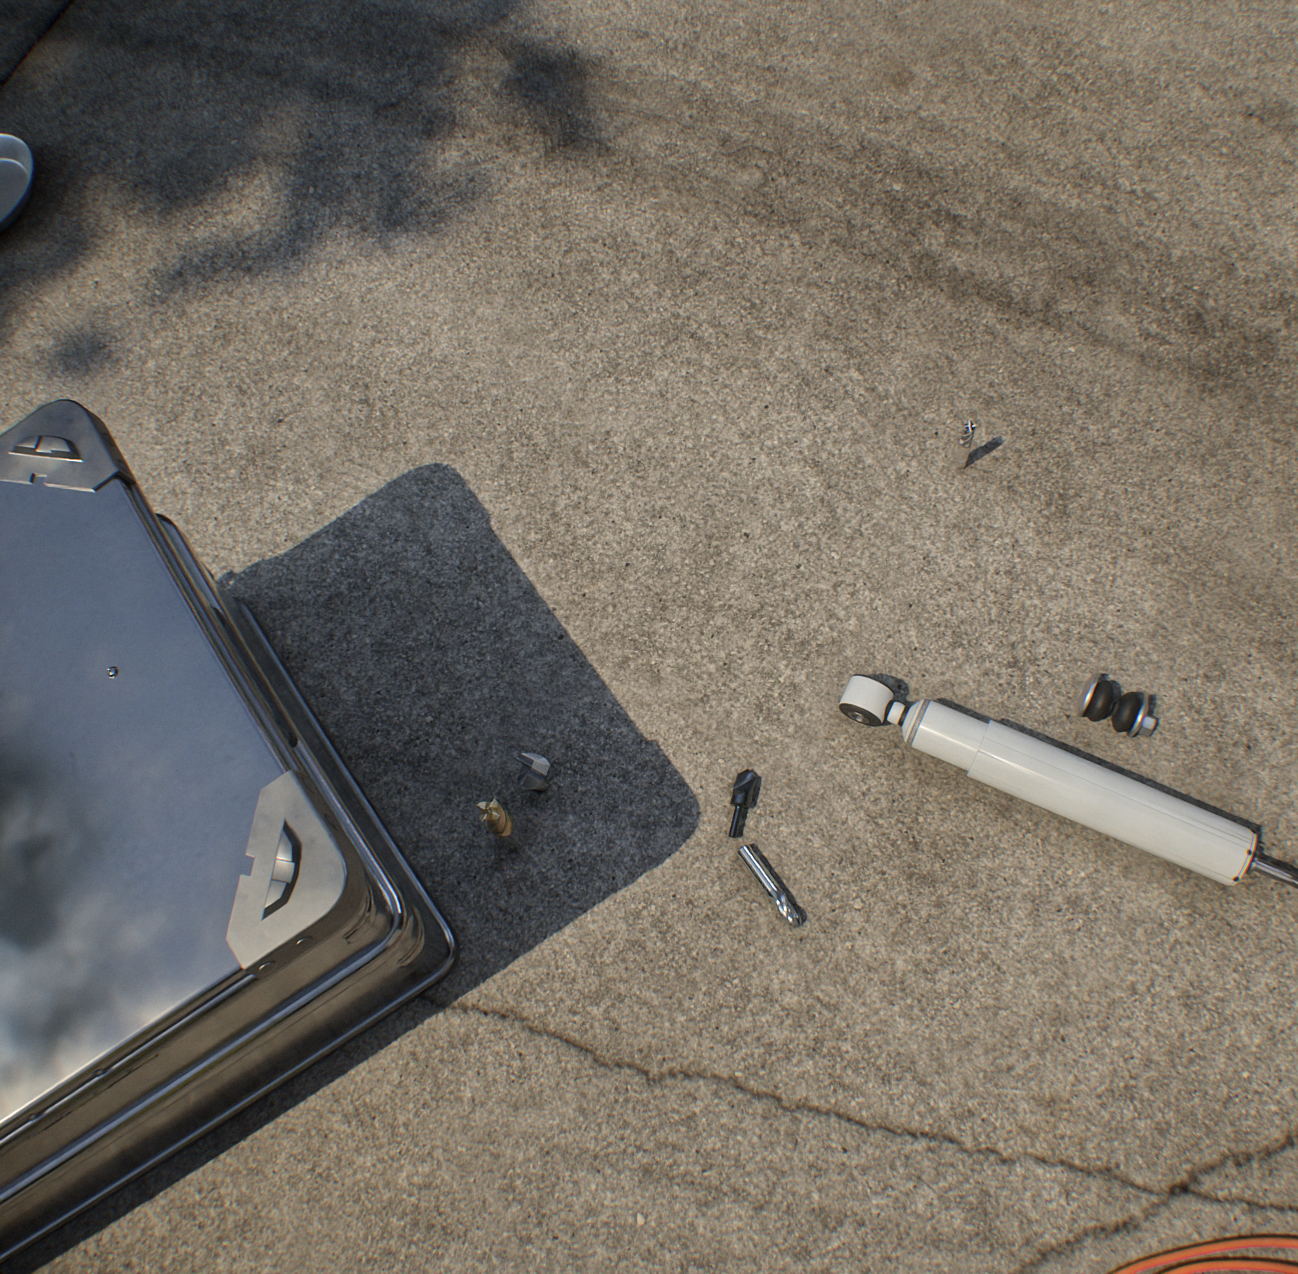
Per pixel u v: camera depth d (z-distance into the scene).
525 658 1.180
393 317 1.307
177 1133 1.018
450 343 1.292
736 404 1.247
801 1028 1.059
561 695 1.166
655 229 1.319
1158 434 1.207
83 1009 0.754
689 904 1.099
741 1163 1.026
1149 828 1.045
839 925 1.084
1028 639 1.152
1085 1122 1.014
